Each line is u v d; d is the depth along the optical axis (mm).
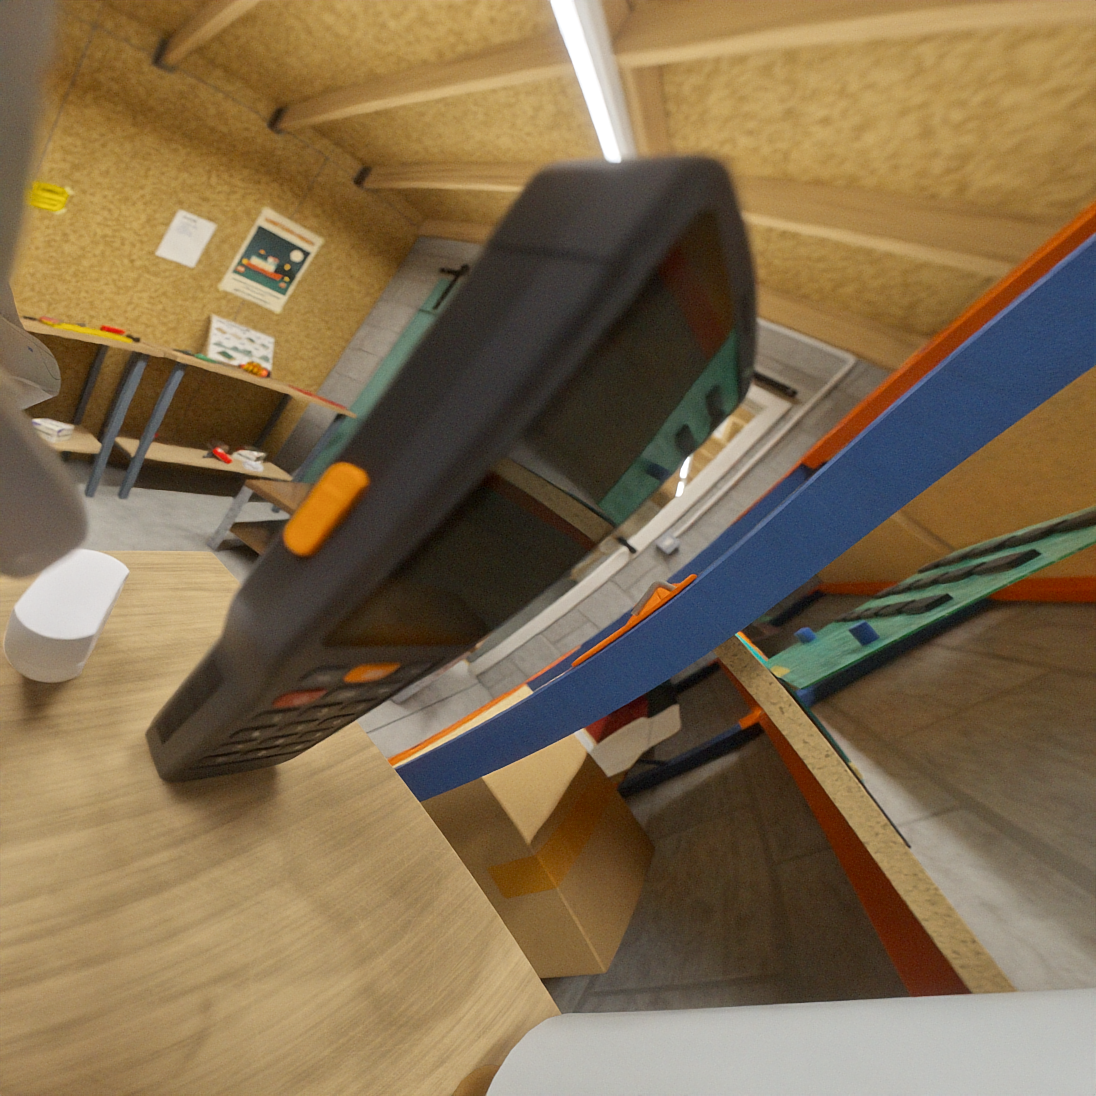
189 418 2386
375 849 142
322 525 62
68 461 2320
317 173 1054
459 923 124
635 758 481
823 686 349
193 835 128
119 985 85
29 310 1466
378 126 677
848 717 270
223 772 142
